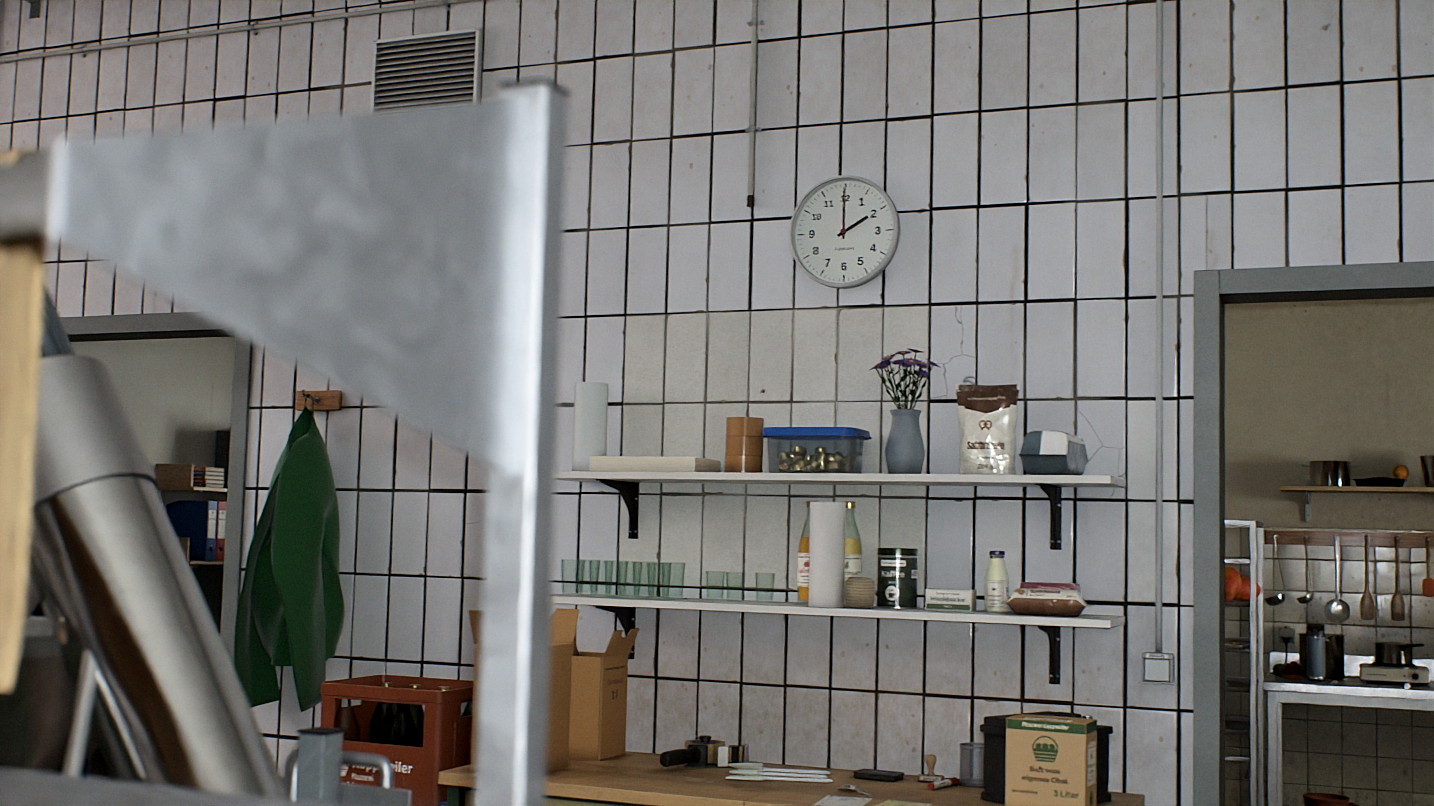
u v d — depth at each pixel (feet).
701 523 13.739
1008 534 12.681
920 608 12.708
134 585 6.487
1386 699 22.002
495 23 15.015
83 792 4.253
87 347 25.625
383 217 3.307
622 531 14.025
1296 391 24.586
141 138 2.646
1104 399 12.484
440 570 14.724
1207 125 12.350
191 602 6.632
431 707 13.410
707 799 11.393
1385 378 24.098
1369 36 11.935
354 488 15.188
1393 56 11.856
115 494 6.652
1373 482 23.406
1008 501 12.704
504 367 3.773
